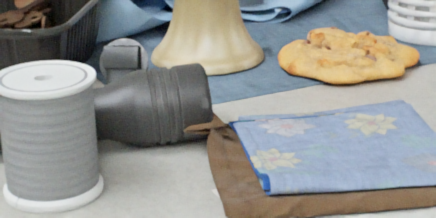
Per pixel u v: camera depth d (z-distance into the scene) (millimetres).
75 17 577
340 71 591
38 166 424
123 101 485
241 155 482
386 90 587
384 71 599
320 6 790
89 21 635
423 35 669
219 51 619
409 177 437
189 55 620
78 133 427
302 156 468
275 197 426
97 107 486
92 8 639
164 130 488
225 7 621
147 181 464
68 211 434
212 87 595
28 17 643
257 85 598
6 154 432
